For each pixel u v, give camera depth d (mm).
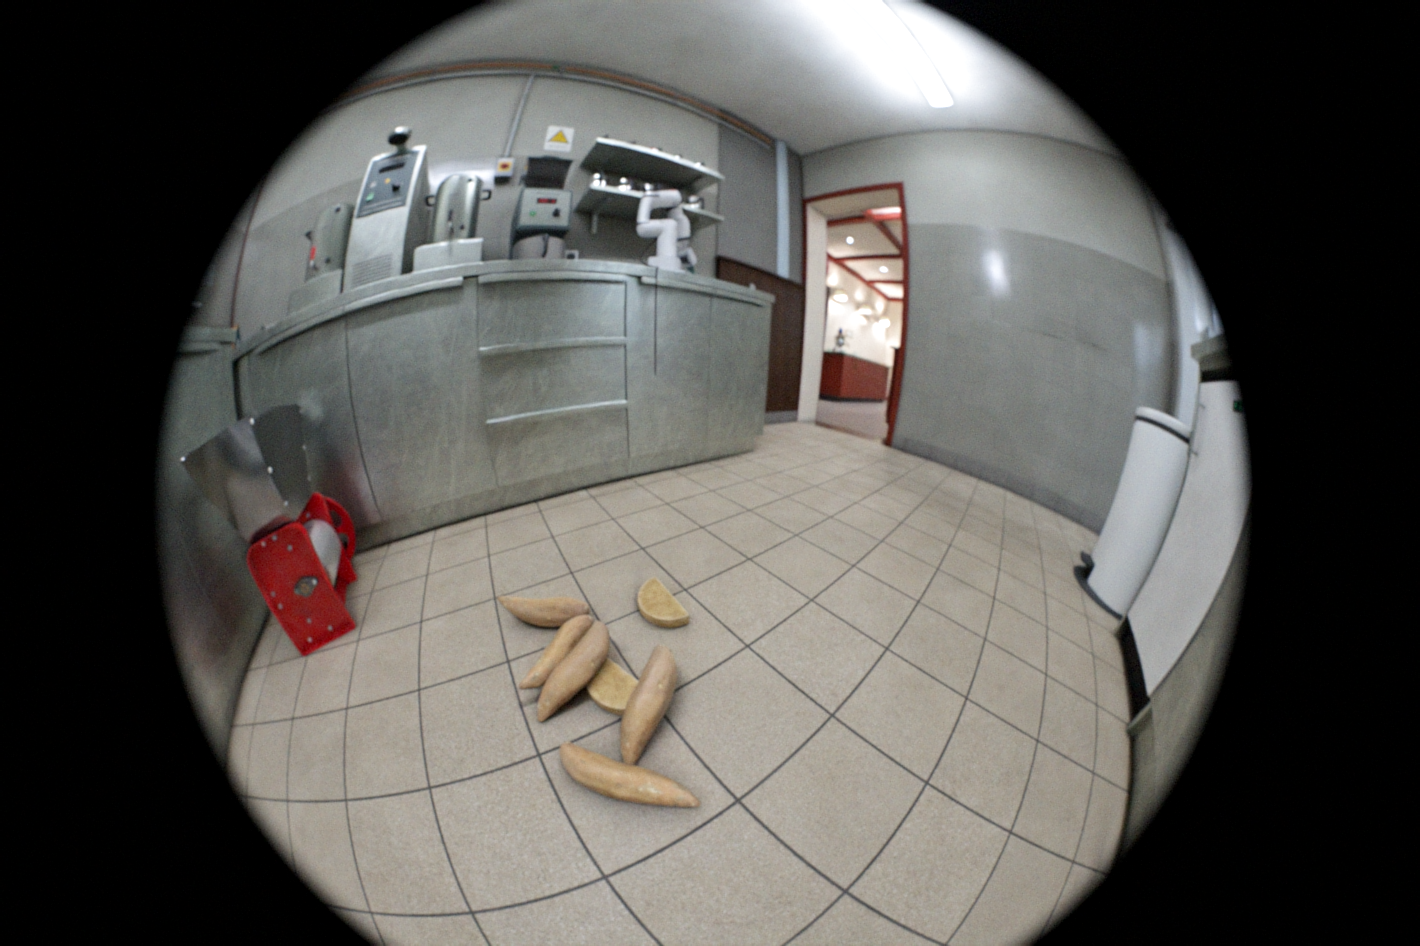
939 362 1561
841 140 1173
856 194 1439
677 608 583
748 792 292
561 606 534
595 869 179
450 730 301
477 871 122
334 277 334
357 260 358
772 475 1358
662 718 398
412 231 496
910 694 402
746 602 643
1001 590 608
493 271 615
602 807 261
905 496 1201
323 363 370
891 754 312
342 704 232
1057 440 1026
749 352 1352
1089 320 583
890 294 5844
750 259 1794
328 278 315
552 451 990
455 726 311
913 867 141
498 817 208
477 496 917
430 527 828
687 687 453
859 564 763
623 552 798
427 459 720
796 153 1510
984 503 1173
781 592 671
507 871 140
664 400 1188
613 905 136
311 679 223
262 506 174
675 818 258
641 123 897
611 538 857
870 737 346
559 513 981
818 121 1005
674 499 1103
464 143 476
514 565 712
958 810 191
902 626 552
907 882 123
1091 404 761
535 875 149
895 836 194
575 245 1165
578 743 343
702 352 1204
